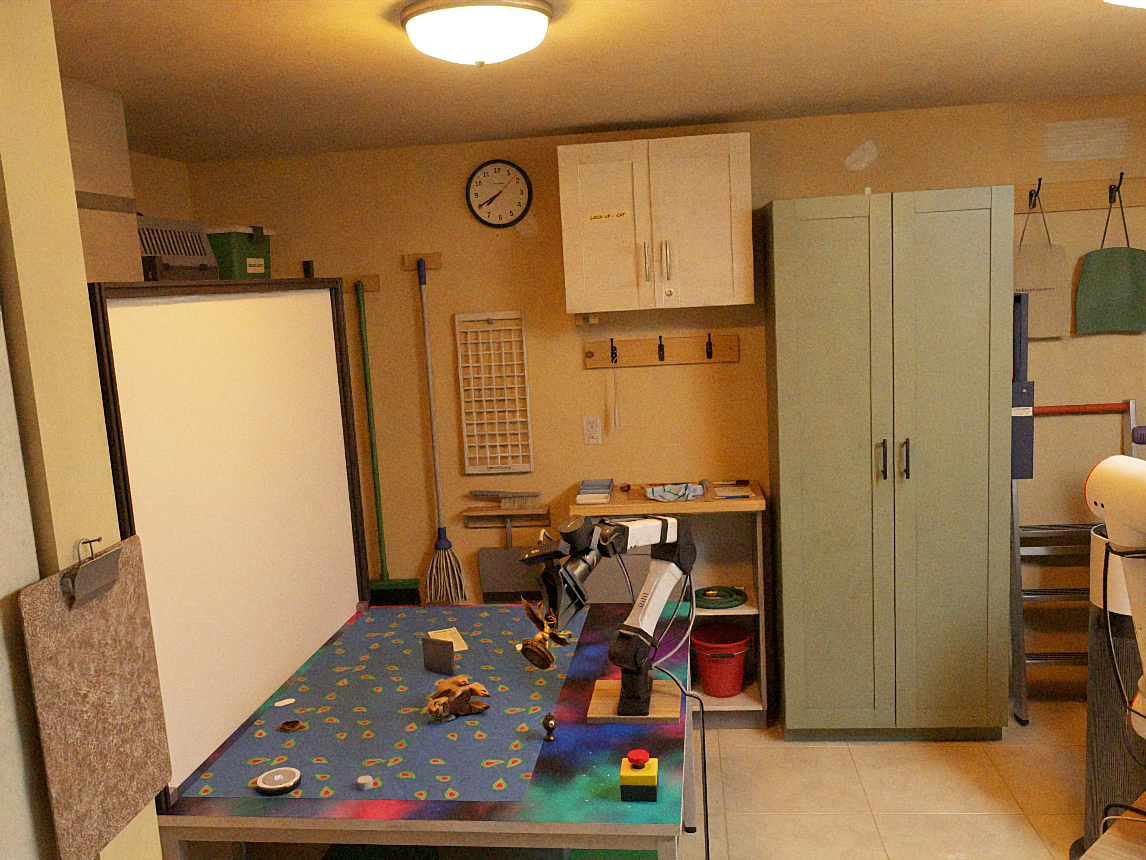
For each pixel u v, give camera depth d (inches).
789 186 146.04
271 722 92.70
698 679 156.97
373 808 76.35
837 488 135.77
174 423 82.98
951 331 130.95
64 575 42.22
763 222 144.75
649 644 90.72
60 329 42.94
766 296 144.73
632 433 154.26
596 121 136.87
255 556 96.71
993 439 132.30
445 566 160.23
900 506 134.97
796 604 138.61
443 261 153.01
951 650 137.73
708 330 150.56
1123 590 102.19
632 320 151.49
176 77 94.89
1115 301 141.68
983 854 114.84
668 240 136.66
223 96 105.13
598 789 77.22
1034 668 153.69
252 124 123.28
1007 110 141.36
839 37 94.33
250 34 80.88
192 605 84.79
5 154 39.86
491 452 157.05
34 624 40.14
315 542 111.32
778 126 144.86
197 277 123.24
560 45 90.98
